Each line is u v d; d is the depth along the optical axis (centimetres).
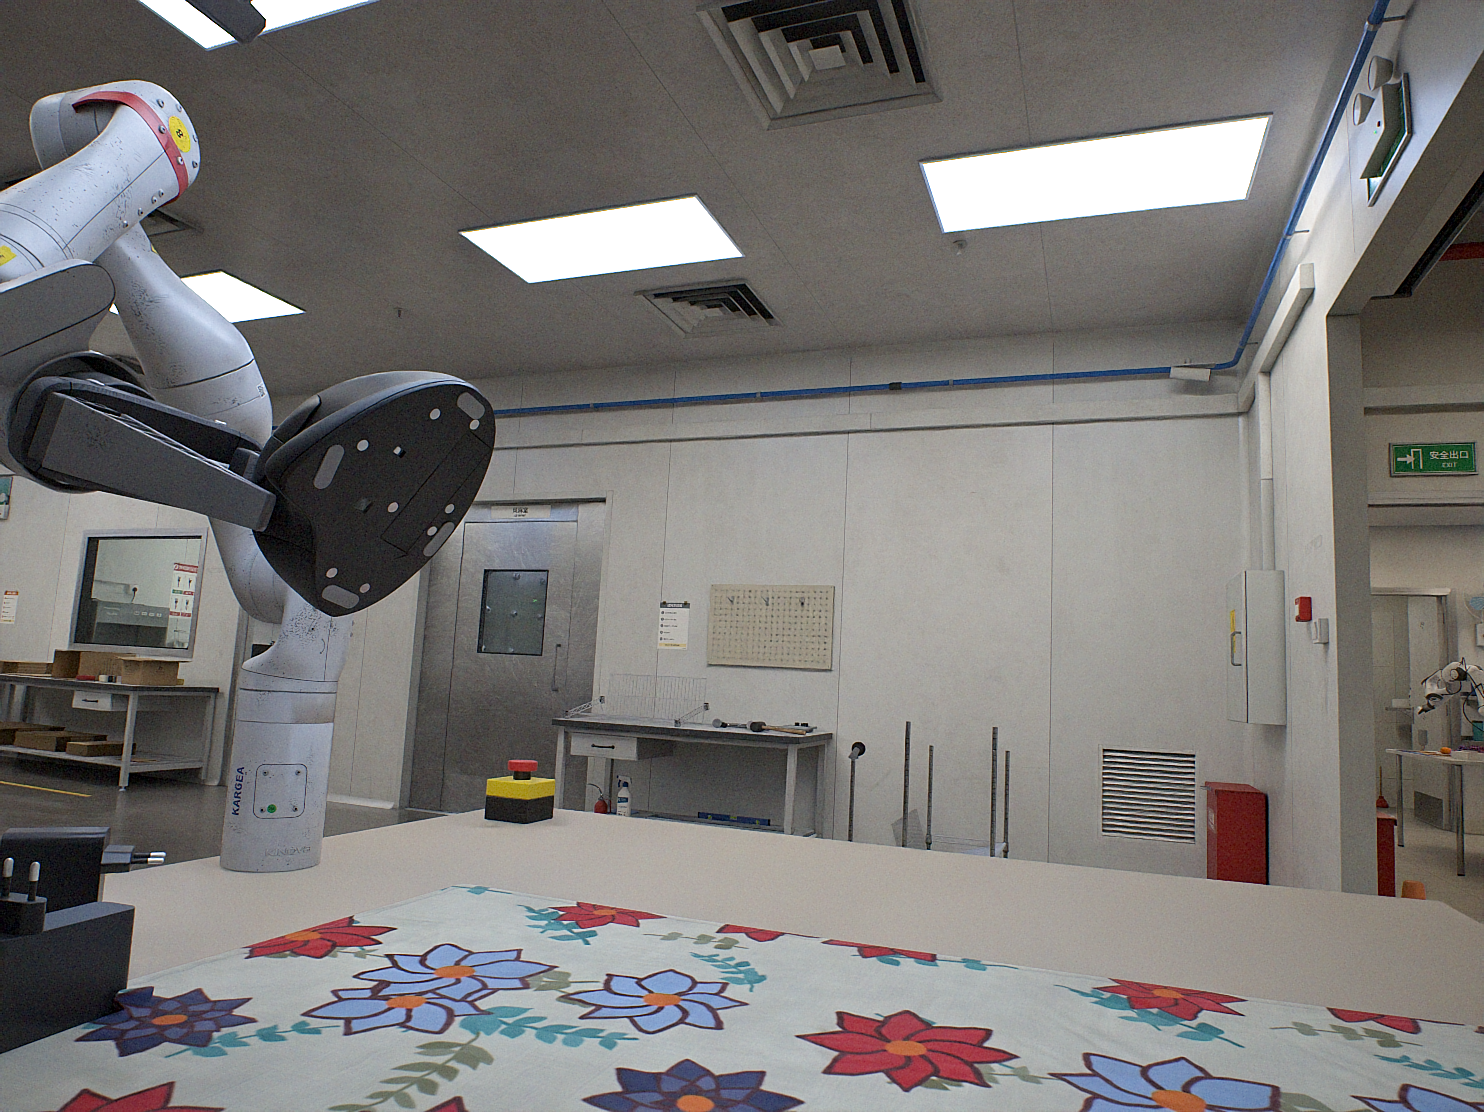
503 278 490.7
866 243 431.6
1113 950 75.3
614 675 599.5
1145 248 420.6
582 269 472.0
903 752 528.2
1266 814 427.2
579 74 317.9
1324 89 302.2
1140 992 64.4
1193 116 322.0
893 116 333.0
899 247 433.8
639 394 621.6
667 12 285.5
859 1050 52.0
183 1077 43.6
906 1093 46.7
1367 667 300.8
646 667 592.2
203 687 703.9
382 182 396.4
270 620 93.3
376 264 480.0
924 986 63.9
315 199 413.5
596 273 476.0
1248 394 457.0
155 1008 51.7
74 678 711.6
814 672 553.0
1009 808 503.9
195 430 45.9
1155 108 319.1
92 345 628.2
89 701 663.5
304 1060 46.5
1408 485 457.6
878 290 482.7
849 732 540.7
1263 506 417.2
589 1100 44.1
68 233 62.4
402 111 343.8
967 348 547.0
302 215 429.2
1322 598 325.7
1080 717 497.6
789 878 97.7
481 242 446.6
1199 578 486.1
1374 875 292.1
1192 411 493.8
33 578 820.0
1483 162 233.1
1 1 288.7
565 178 387.0
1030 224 405.3
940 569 535.0
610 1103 44.0
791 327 539.8
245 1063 45.7
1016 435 530.1
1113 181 364.5
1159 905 92.5
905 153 356.2
